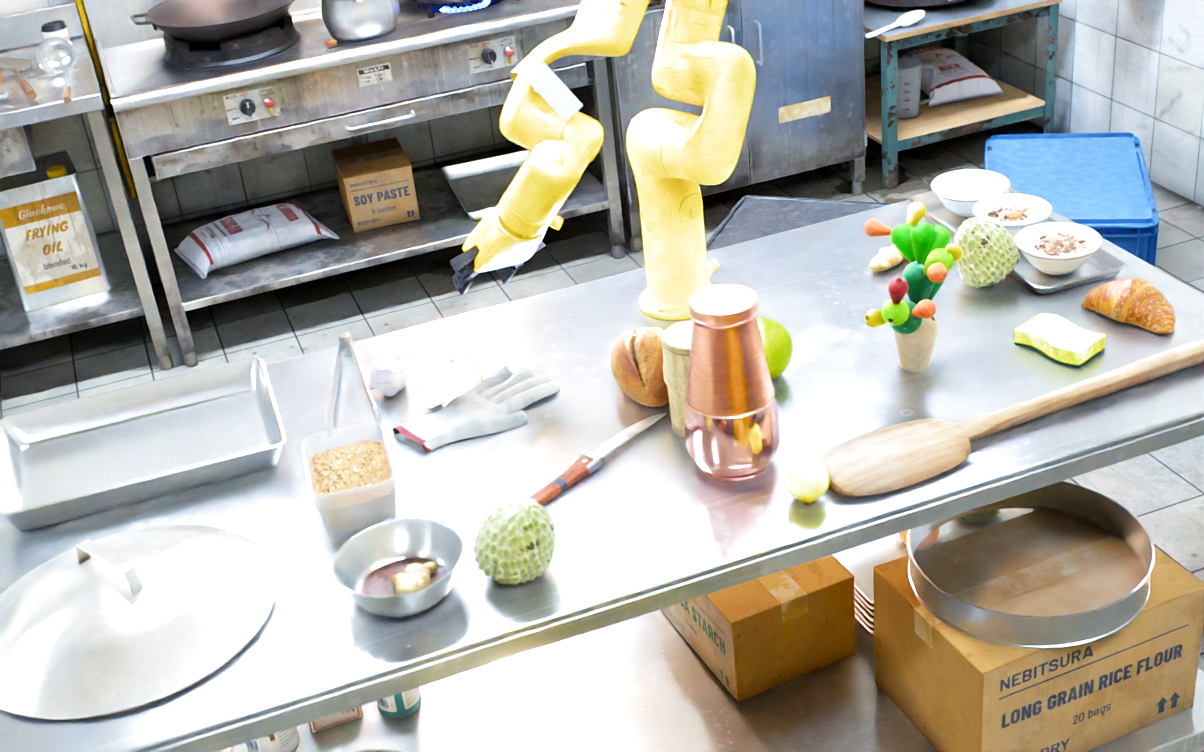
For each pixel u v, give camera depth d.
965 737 2.199
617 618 1.733
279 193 4.641
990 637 2.148
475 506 1.908
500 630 1.686
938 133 4.659
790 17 4.304
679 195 2.221
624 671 2.541
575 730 2.428
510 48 4.021
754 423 1.844
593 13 2.025
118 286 4.150
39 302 4.069
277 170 4.607
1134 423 1.919
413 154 4.740
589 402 2.106
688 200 2.226
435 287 4.403
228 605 1.731
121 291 4.119
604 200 4.355
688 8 2.143
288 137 3.924
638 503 1.877
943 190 2.507
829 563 2.464
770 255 2.461
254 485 2.006
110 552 1.732
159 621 1.683
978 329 2.175
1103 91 4.640
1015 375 2.052
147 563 1.757
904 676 2.335
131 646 1.660
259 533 1.905
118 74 3.898
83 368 4.179
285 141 3.926
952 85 4.852
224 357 4.149
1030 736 2.203
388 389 2.152
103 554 1.730
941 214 2.530
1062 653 2.149
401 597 1.672
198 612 1.705
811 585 2.419
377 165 4.313
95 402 2.180
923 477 1.847
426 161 4.766
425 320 4.221
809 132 4.496
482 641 1.678
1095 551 2.307
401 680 1.662
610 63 4.206
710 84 2.102
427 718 2.489
